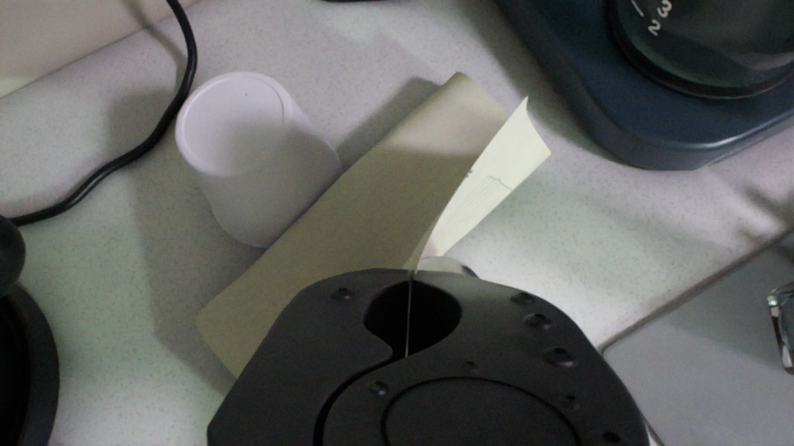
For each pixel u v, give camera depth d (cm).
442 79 36.2
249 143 26.4
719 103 29.7
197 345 30.9
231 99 27.5
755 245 30.4
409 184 30.7
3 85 38.3
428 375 8.3
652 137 29.4
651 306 29.6
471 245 31.7
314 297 11.4
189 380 30.2
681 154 29.5
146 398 30.0
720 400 27.2
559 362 8.8
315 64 37.5
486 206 24.8
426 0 38.8
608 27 32.2
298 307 10.8
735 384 27.4
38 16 35.4
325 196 30.3
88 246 33.8
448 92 31.9
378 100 36.0
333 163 32.6
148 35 39.8
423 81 36.3
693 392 27.4
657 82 30.3
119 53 39.4
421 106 32.3
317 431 7.2
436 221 15.8
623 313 29.6
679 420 27.0
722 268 30.0
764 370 27.5
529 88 35.4
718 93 29.5
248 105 27.2
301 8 39.5
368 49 37.6
